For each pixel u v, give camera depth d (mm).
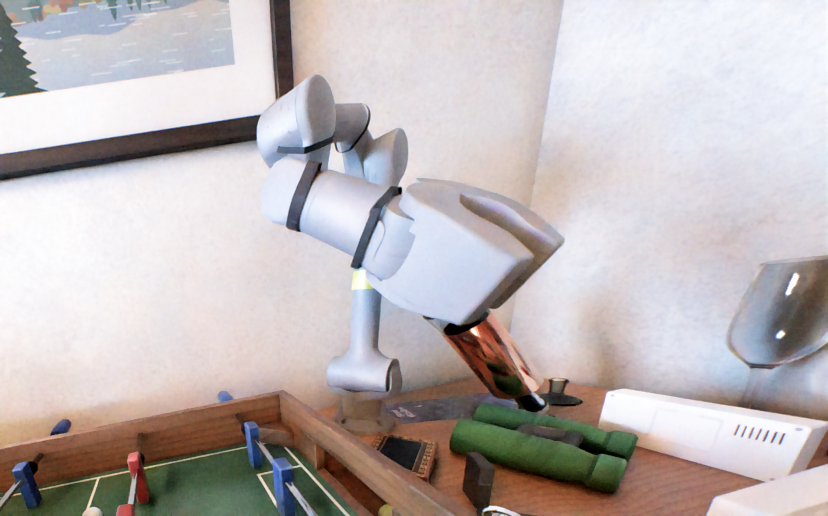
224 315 622
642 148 472
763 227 392
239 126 510
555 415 498
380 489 275
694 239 443
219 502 381
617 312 531
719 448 336
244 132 513
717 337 440
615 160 501
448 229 229
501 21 522
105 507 412
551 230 225
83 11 455
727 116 401
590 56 505
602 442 369
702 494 313
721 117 405
